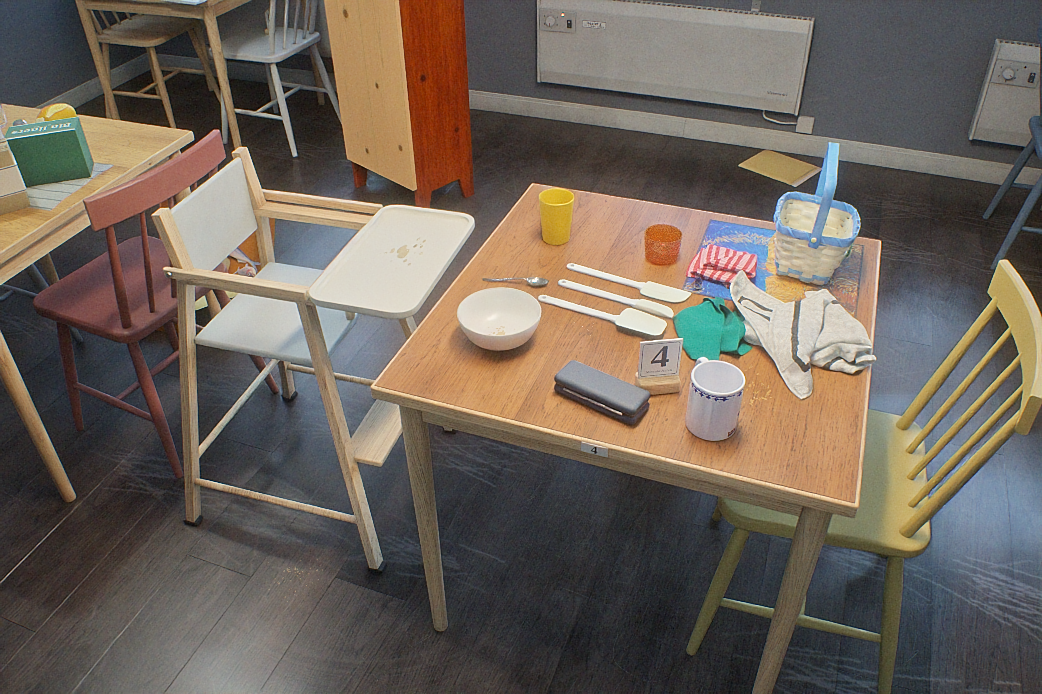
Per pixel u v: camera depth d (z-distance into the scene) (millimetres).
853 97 3622
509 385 1450
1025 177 3537
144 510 2213
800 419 1370
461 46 3181
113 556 2093
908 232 3281
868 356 1460
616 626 1919
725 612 1942
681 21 3606
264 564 2071
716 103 3770
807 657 1845
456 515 2189
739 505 1602
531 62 4065
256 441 2416
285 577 2040
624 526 2151
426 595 1995
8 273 1913
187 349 1878
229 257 3104
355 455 1921
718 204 3476
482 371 1481
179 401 2558
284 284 1746
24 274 3148
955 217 3372
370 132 3345
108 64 4083
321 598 1992
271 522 2177
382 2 2926
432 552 1738
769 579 2012
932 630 1888
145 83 4725
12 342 2809
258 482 2289
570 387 1400
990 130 3404
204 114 4337
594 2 3706
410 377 1471
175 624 1936
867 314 1596
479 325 1564
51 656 1868
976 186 3583
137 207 1877
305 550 2105
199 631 1921
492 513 2192
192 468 2066
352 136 3451
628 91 3885
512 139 4009
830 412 1382
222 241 1919
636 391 1376
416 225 1908
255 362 2496
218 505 2225
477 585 2015
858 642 1870
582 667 1839
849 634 1693
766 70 3596
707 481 1299
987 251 3164
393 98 3134
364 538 1997
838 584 1995
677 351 1392
